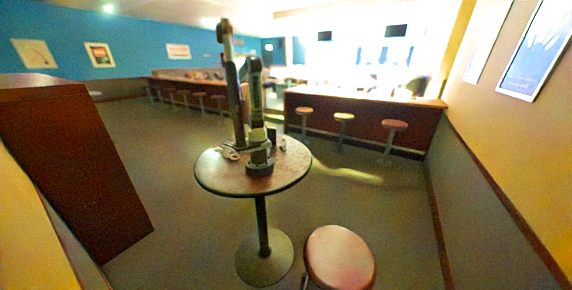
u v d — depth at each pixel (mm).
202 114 5794
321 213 2042
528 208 847
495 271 945
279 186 879
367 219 1965
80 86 1190
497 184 1096
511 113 1140
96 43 6853
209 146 3633
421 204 2171
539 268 727
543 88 939
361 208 2111
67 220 1277
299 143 1337
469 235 1250
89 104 1243
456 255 1346
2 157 775
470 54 2146
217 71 10074
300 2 6792
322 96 3611
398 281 1413
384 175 2720
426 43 8131
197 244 1696
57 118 1137
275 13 8065
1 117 973
